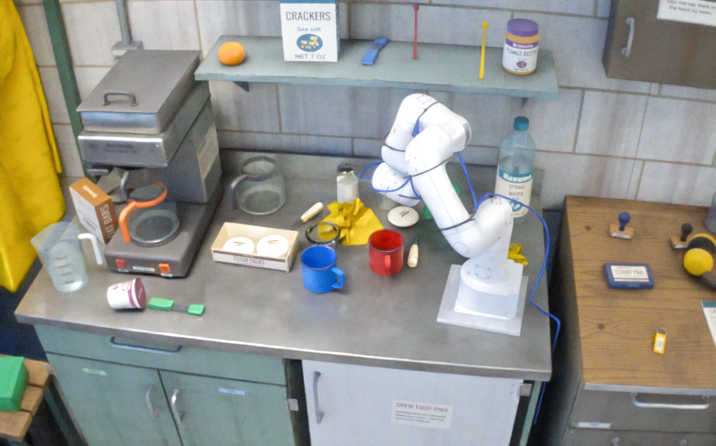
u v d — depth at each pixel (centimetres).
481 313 169.8
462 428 183.0
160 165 164.7
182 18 190.6
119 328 170.4
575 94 188.3
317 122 205.5
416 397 177.5
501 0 175.5
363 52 181.3
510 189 189.9
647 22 163.7
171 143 165.9
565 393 180.4
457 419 180.9
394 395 178.2
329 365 174.5
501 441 184.4
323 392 181.4
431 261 186.9
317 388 180.8
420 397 177.3
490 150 203.0
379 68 174.4
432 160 146.5
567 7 173.8
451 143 150.2
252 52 182.9
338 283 177.9
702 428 166.1
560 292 205.3
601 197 207.0
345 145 209.0
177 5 188.3
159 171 174.0
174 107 168.2
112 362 187.1
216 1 186.3
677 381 154.0
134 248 182.0
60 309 175.1
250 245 189.5
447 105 196.3
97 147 164.1
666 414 164.3
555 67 184.4
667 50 167.1
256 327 170.4
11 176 200.5
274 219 201.1
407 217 197.2
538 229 195.8
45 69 206.2
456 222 148.9
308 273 175.2
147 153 163.2
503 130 198.5
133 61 177.9
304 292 179.1
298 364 192.6
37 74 201.0
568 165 202.2
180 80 169.5
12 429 190.0
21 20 196.4
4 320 285.7
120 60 178.8
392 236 184.9
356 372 174.7
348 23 185.5
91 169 169.1
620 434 170.9
